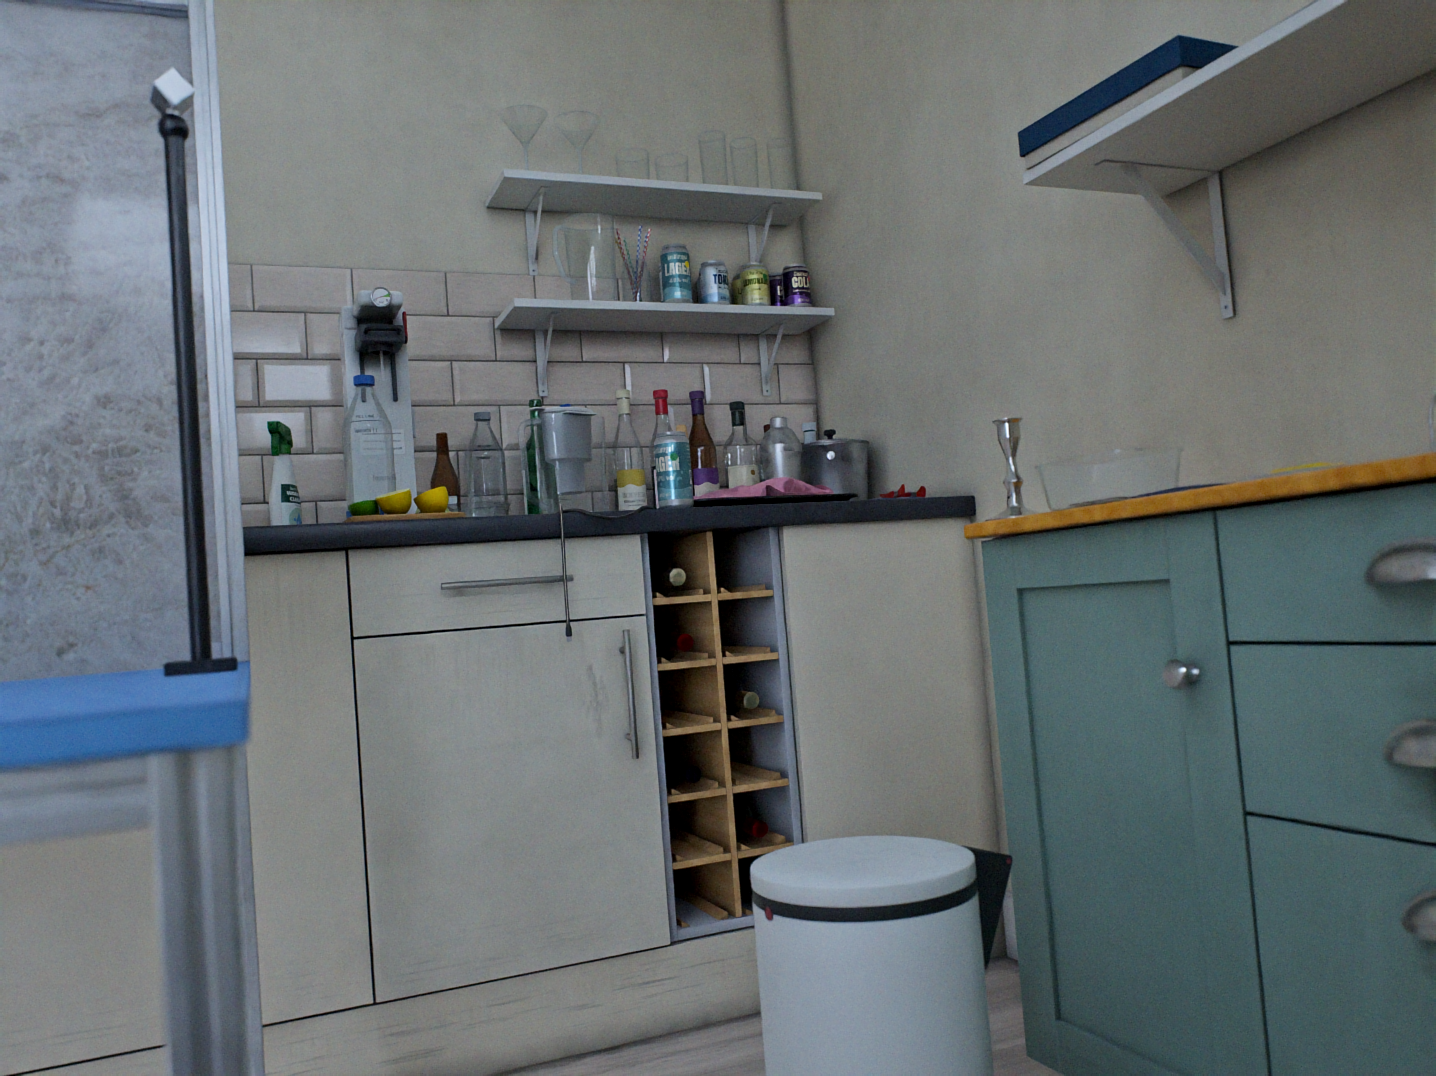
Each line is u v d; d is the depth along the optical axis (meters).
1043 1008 1.534
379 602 1.845
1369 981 1.083
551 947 1.908
